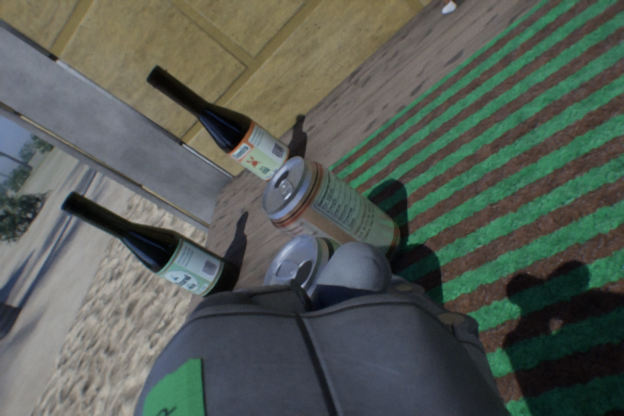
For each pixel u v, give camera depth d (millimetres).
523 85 436
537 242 343
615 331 278
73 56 760
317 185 388
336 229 400
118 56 756
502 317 333
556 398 283
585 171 345
